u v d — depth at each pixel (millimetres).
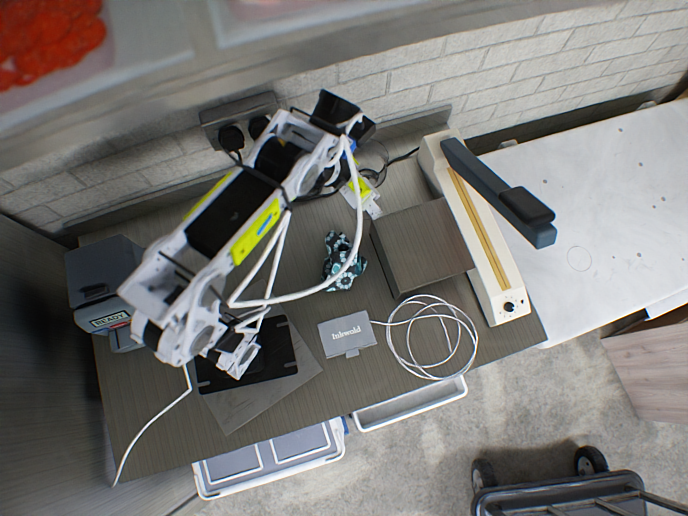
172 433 794
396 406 1393
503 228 960
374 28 306
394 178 949
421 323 849
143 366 834
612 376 1651
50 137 297
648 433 1574
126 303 751
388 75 781
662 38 923
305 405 806
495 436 1598
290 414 801
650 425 1583
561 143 1027
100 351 845
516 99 1016
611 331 1708
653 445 1558
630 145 1023
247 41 299
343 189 661
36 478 582
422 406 1357
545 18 746
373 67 746
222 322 545
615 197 979
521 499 1270
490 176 721
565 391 1641
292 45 298
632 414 1601
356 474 1571
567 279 919
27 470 570
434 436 1606
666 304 913
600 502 1168
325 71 717
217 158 858
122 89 289
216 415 786
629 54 957
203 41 300
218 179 905
